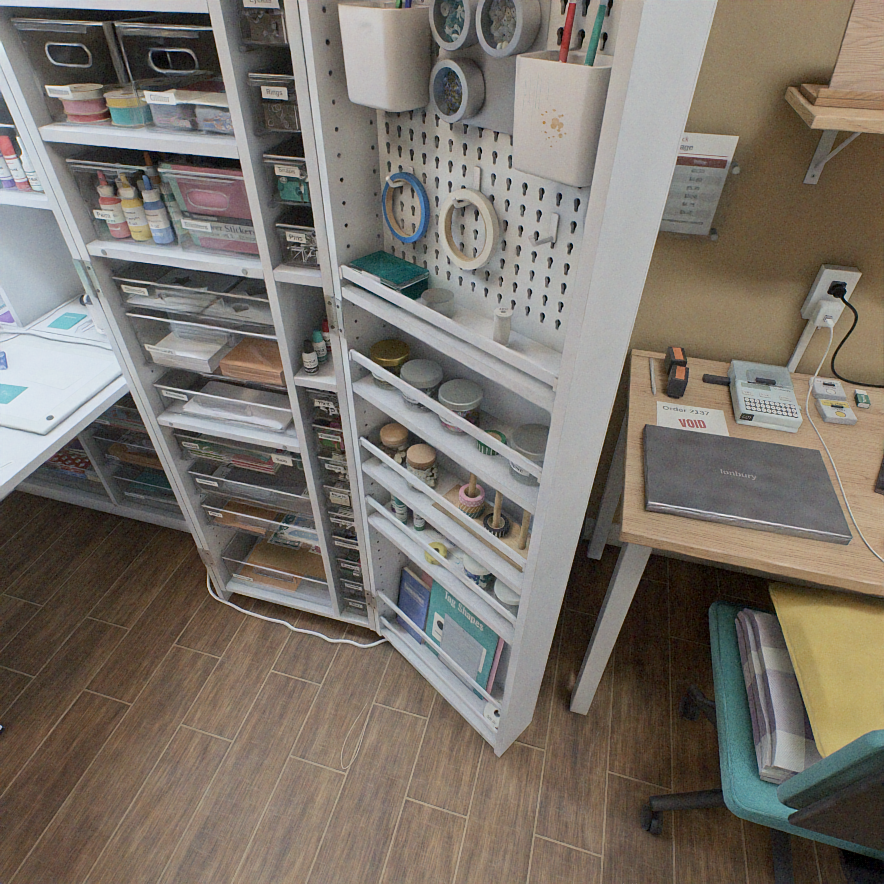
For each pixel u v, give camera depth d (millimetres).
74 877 1225
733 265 1266
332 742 1436
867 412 1245
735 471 1069
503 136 666
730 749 1003
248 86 785
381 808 1327
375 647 1631
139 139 848
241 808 1325
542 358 747
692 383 1324
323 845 1272
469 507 1006
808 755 915
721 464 1083
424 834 1289
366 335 990
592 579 1812
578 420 706
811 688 908
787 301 1283
